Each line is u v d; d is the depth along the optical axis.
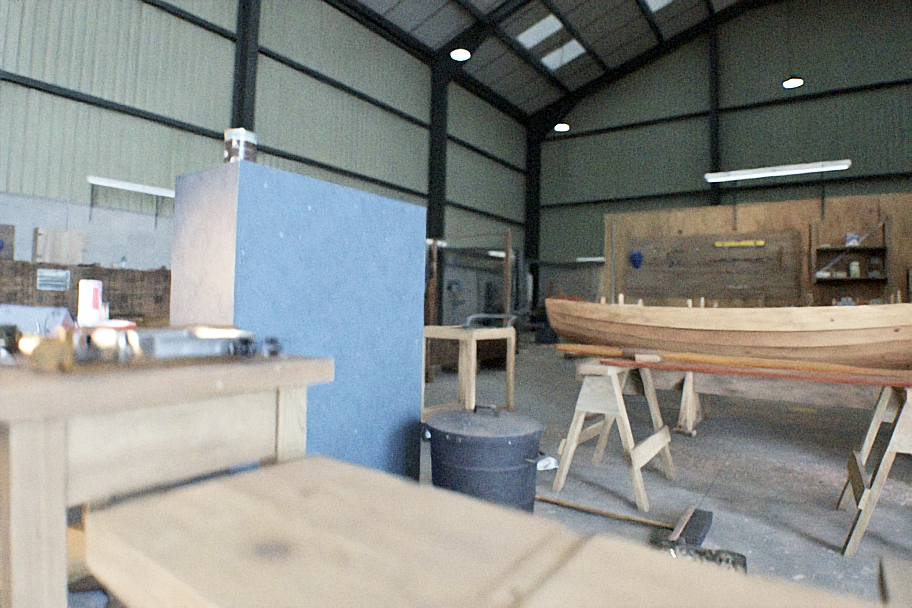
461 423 1.906
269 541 0.612
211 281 1.755
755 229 6.588
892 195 5.737
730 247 6.741
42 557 0.701
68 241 7.208
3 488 0.697
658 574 0.553
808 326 3.289
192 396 0.851
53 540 0.713
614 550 0.610
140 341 1.054
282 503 0.731
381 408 2.242
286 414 1.054
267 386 0.972
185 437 0.892
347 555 0.585
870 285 5.843
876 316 3.116
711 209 6.908
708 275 6.889
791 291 6.309
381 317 2.241
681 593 0.514
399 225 2.335
